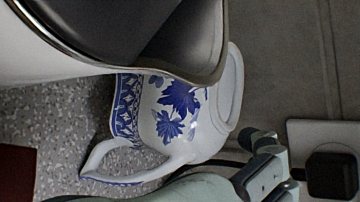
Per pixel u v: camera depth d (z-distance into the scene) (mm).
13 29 143
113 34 149
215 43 209
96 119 470
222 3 208
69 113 445
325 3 458
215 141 415
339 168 463
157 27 166
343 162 463
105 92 479
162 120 403
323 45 471
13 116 401
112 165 487
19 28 142
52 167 432
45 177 426
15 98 402
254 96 521
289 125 501
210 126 406
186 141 402
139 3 154
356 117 475
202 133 404
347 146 478
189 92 403
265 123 525
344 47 459
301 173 490
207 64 206
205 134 406
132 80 439
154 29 164
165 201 201
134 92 431
